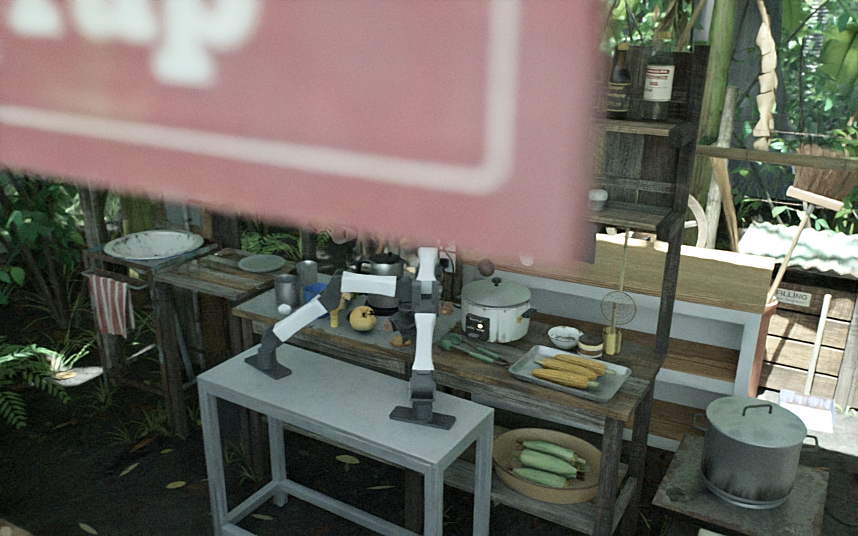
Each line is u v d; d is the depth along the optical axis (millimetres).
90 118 256
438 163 196
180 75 230
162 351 3564
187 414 3826
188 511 3132
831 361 3899
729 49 4908
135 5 230
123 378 3787
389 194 207
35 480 3324
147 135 245
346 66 200
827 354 3898
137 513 3120
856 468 3464
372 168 207
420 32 187
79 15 243
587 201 189
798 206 5930
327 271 5726
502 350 2741
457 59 184
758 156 2548
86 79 250
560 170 180
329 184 216
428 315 2430
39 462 3446
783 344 3988
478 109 186
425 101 192
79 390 4031
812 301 3851
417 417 2341
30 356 4228
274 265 3428
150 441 3598
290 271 3401
